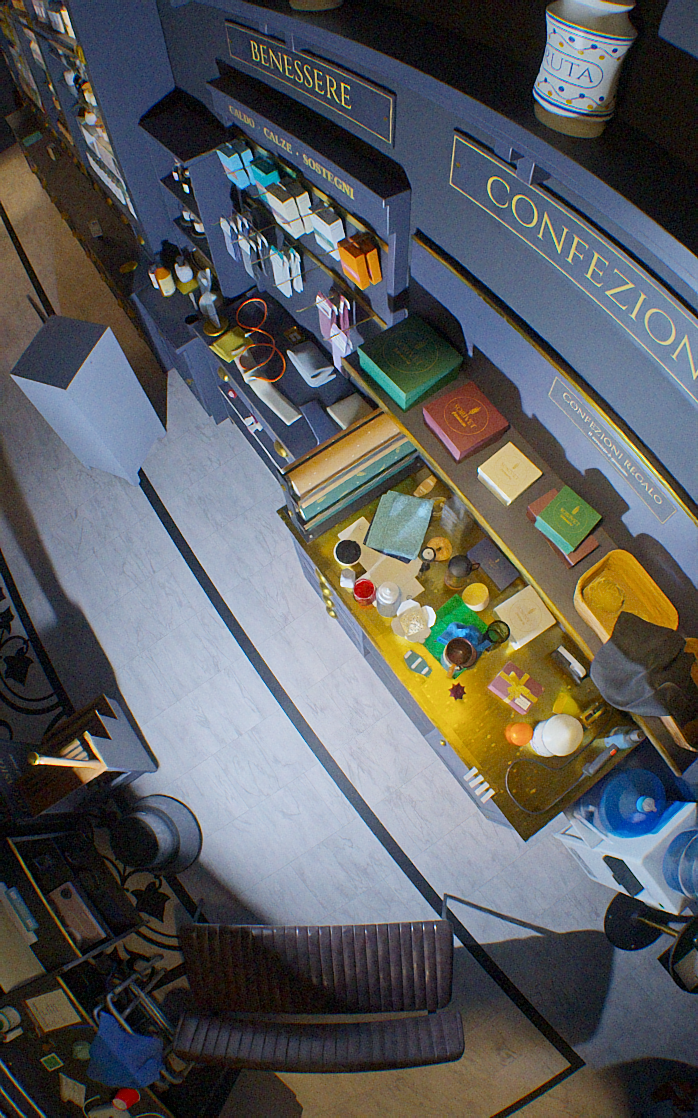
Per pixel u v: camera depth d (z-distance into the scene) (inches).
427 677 84.97
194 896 106.53
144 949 102.18
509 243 47.64
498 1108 89.30
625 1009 96.37
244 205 85.09
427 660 85.74
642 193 26.17
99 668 121.45
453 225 52.36
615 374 47.19
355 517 92.64
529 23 27.96
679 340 38.02
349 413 97.67
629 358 44.45
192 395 142.60
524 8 27.10
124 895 104.91
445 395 63.65
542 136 27.68
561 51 22.89
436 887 107.48
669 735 55.13
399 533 90.47
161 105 81.68
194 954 86.14
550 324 50.48
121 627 124.34
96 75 68.36
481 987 100.07
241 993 84.87
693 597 53.91
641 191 26.23
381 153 52.94
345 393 100.68
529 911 105.28
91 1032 63.78
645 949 100.96
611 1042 93.71
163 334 112.11
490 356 61.10
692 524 48.36
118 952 101.61
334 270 78.80
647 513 53.56
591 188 27.43
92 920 86.86
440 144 45.19
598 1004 97.30
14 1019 61.69
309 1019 97.97
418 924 89.28
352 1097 91.24
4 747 96.43
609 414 50.50
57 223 169.02
